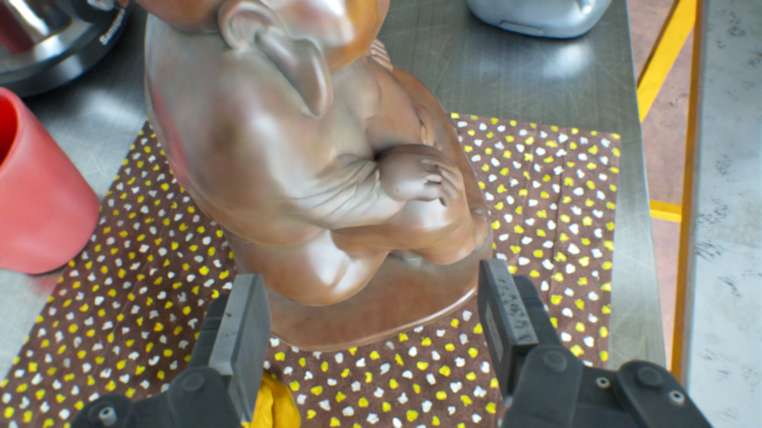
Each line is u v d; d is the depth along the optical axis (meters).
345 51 0.206
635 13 1.544
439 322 0.327
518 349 0.126
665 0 1.553
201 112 0.190
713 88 0.506
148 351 0.341
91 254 0.379
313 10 0.188
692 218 0.460
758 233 0.436
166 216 0.387
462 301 0.321
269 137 0.190
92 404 0.116
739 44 0.526
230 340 0.132
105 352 0.344
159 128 0.231
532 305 0.143
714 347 0.400
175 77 0.202
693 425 0.103
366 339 0.316
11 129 0.363
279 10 0.185
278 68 0.195
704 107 0.498
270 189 0.202
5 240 0.323
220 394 0.116
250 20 0.183
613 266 0.335
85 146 0.432
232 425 0.109
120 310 0.356
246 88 0.185
